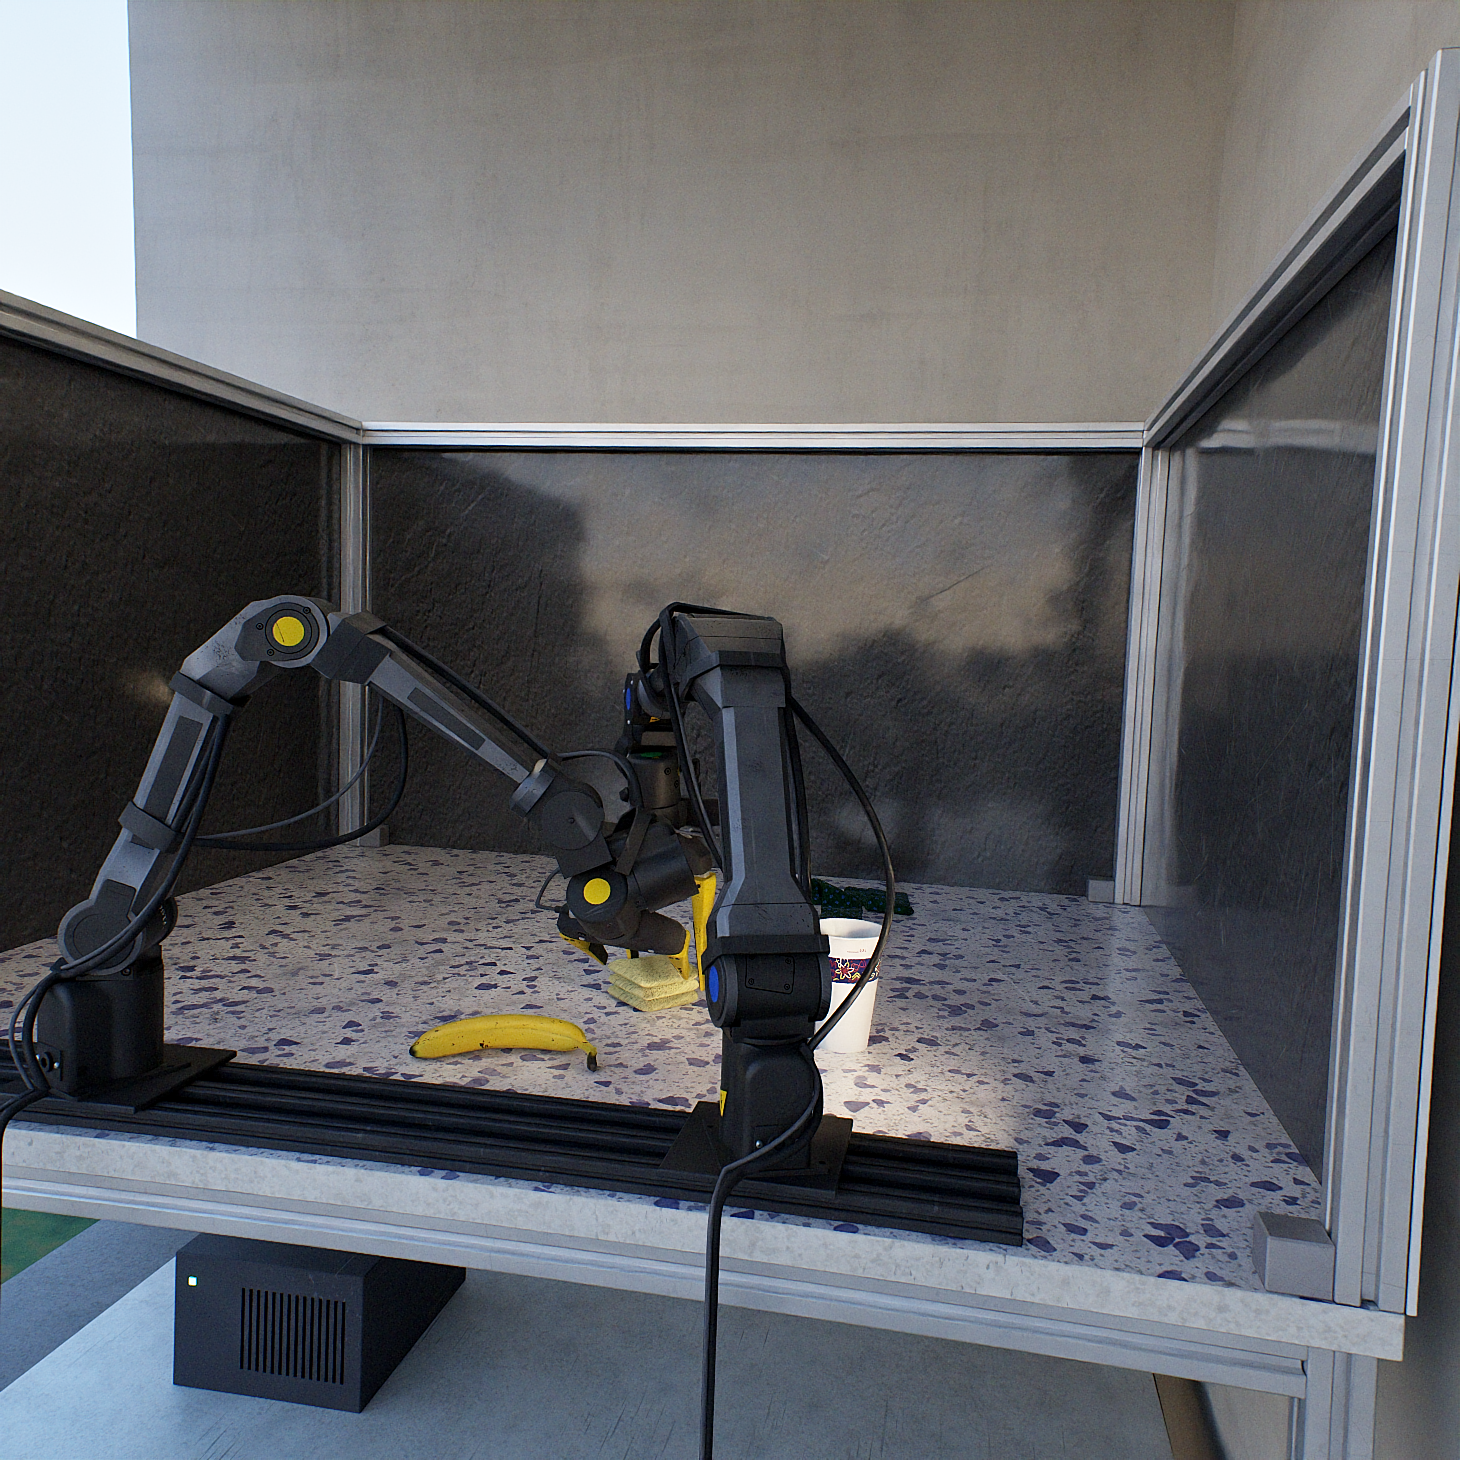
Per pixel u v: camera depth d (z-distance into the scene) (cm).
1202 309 189.0
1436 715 71.7
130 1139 92.3
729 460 198.7
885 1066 112.6
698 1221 83.3
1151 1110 104.7
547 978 136.8
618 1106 95.9
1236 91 179.5
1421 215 70.1
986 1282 79.6
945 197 195.8
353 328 219.1
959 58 193.9
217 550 176.0
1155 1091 109.2
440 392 216.5
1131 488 186.4
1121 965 151.6
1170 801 164.2
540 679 208.0
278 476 190.2
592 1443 137.1
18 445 139.8
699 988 135.0
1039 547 189.8
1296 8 144.6
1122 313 191.5
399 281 216.6
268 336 222.7
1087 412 193.6
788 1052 83.9
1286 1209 87.5
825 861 200.3
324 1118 94.9
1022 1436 141.2
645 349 208.0
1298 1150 97.7
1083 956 155.2
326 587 205.6
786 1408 144.3
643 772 123.9
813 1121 83.5
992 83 193.2
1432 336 70.3
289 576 194.5
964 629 193.0
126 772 159.7
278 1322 142.3
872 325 199.7
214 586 175.7
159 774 95.3
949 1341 159.0
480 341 214.2
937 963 149.1
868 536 195.0
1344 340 96.6
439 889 180.7
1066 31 190.4
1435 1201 82.7
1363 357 91.5
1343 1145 74.6
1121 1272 77.9
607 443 198.5
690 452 199.9
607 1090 104.4
